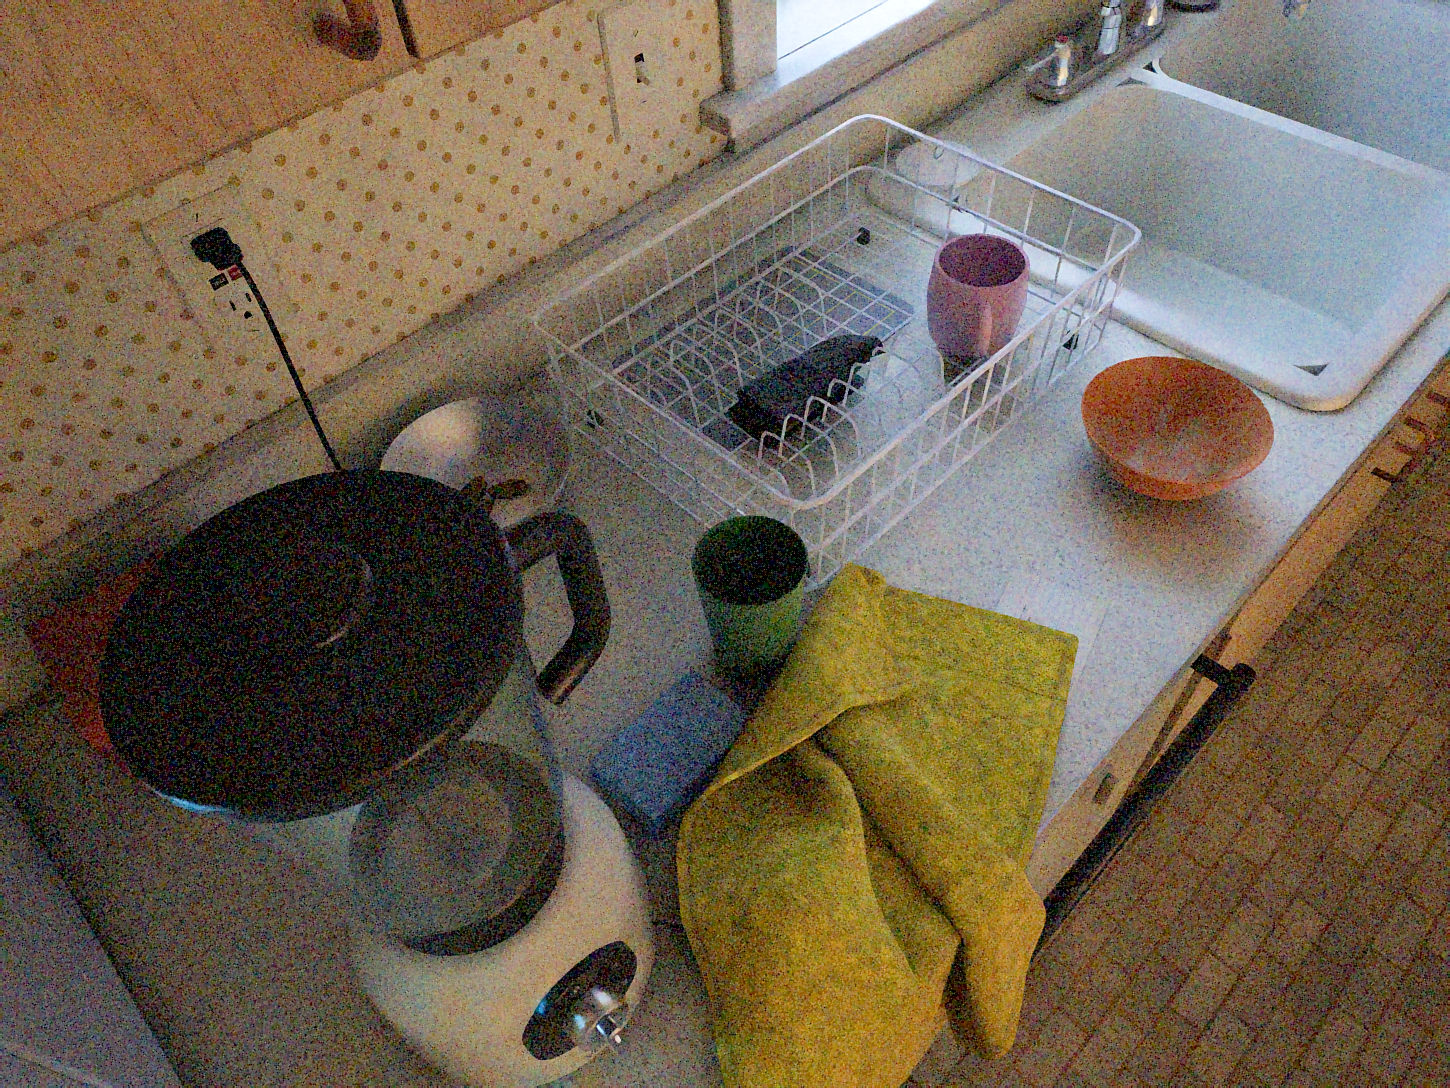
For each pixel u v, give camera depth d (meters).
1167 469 0.868
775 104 0.992
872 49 1.052
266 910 0.673
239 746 0.330
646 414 0.951
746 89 0.989
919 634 0.778
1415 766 1.666
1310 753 1.690
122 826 0.716
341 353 0.844
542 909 0.512
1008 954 0.657
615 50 0.871
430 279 0.868
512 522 0.868
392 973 0.506
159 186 0.675
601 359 1.003
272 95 0.373
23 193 0.334
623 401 0.964
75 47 0.323
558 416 0.955
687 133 0.991
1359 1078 1.389
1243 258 1.291
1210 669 0.974
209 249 0.696
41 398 0.693
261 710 0.338
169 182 0.678
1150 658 0.760
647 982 0.618
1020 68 1.186
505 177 0.867
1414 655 1.796
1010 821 0.681
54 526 0.748
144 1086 0.538
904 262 1.077
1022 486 0.872
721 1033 0.591
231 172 0.703
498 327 0.925
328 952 0.654
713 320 1.028
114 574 0.782
